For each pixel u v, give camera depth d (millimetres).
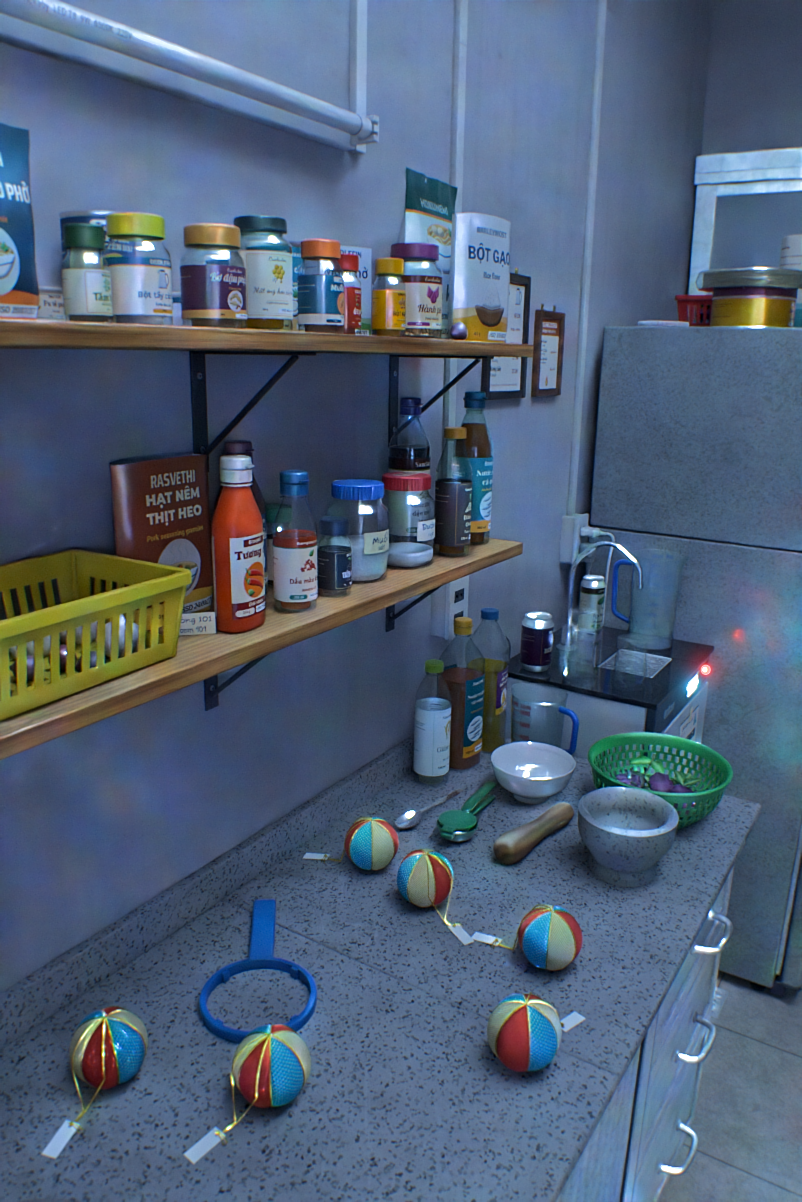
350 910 1247
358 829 1325
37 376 902
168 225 1011
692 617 2132
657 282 2482
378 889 1298
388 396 1446
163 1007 1049
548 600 2169
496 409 1774
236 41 1047
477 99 1527
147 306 804
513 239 1720
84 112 893
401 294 1127
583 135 1916
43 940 1024
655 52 2202
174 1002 1058
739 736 2132
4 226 669
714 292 2034
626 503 2159
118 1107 902
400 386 1470
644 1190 1451
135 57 879
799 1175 1737
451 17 1419
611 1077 955
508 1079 952
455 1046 998
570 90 1828
